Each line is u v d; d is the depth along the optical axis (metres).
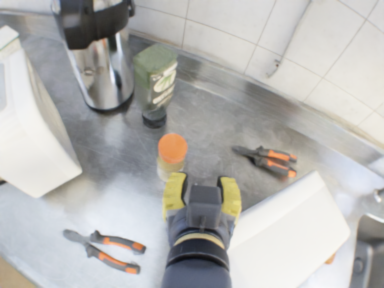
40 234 0.389
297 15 0.388
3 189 0.413
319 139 0.615
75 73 0.442
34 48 0.651
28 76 0.277
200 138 0.565
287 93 0.580
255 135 0.597
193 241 0.133
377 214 0.534
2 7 0.635
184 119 0.585
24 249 0.364
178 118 0.584
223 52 0.556
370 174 0.605
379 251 0.648
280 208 0.276
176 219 0.164
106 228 0.426
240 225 0.258
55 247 0.384
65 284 0.352
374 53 0.358
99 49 0.378
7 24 0.679
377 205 0.550
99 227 0.424
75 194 0.447
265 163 0.534
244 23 0.460
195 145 0.553
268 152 0.549
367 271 0.652
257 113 0.637
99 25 0.331
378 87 0.416
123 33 0.397
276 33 0.448
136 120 0.562
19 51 0.297
